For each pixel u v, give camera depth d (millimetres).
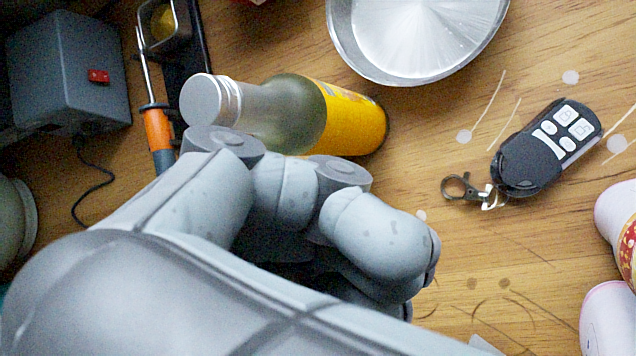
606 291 294
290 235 101
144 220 51
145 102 537
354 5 391
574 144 309
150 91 441
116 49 541
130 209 56
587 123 305
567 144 311
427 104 375
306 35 429
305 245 102
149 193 64
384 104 393
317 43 423
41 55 492
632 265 166
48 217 638
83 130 518
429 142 375
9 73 523
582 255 324
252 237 100
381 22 380
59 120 512
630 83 308
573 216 326
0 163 695
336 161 94
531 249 340
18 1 602
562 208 330
